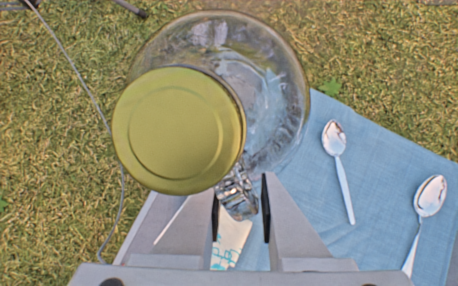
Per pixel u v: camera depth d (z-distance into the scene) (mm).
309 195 469
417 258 446
